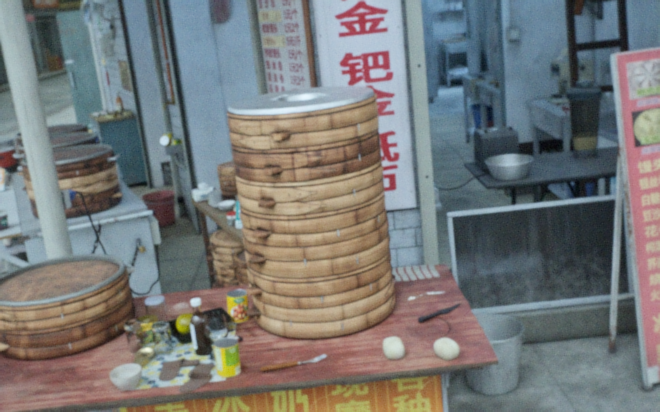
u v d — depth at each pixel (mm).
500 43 6215
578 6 4970
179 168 6903
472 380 3468
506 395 3417
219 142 6340
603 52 6017
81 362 2622
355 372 2333
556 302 3856
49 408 2335
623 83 3176
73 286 2742
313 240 2480
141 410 2526
